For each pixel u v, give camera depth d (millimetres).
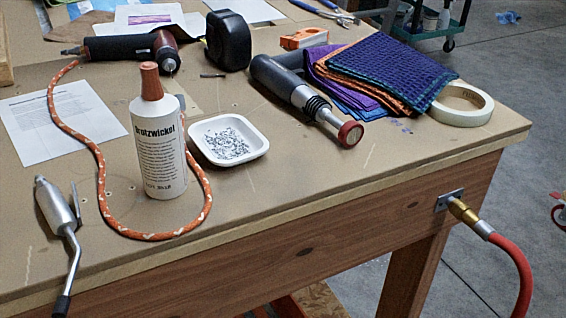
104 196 496
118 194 508
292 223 537
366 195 577
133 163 553
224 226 484
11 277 415
